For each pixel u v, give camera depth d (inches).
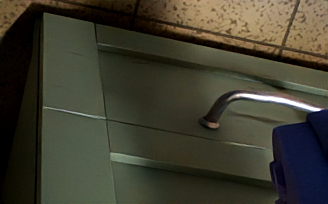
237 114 36.83
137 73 37.88
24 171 33.43
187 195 29.81
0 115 46.25
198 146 32.57
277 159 3.26
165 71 38.89
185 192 29.95
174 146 32.06
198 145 32.64
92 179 28.47
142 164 30.78
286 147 3.02
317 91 41.21
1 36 44.32
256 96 33.99
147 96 36.06
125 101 34.34
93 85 34.85
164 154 31.31
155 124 33.25
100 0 44.05
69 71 35.43
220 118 35.27
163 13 44.72
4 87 45.57
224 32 45.54
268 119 37.22
